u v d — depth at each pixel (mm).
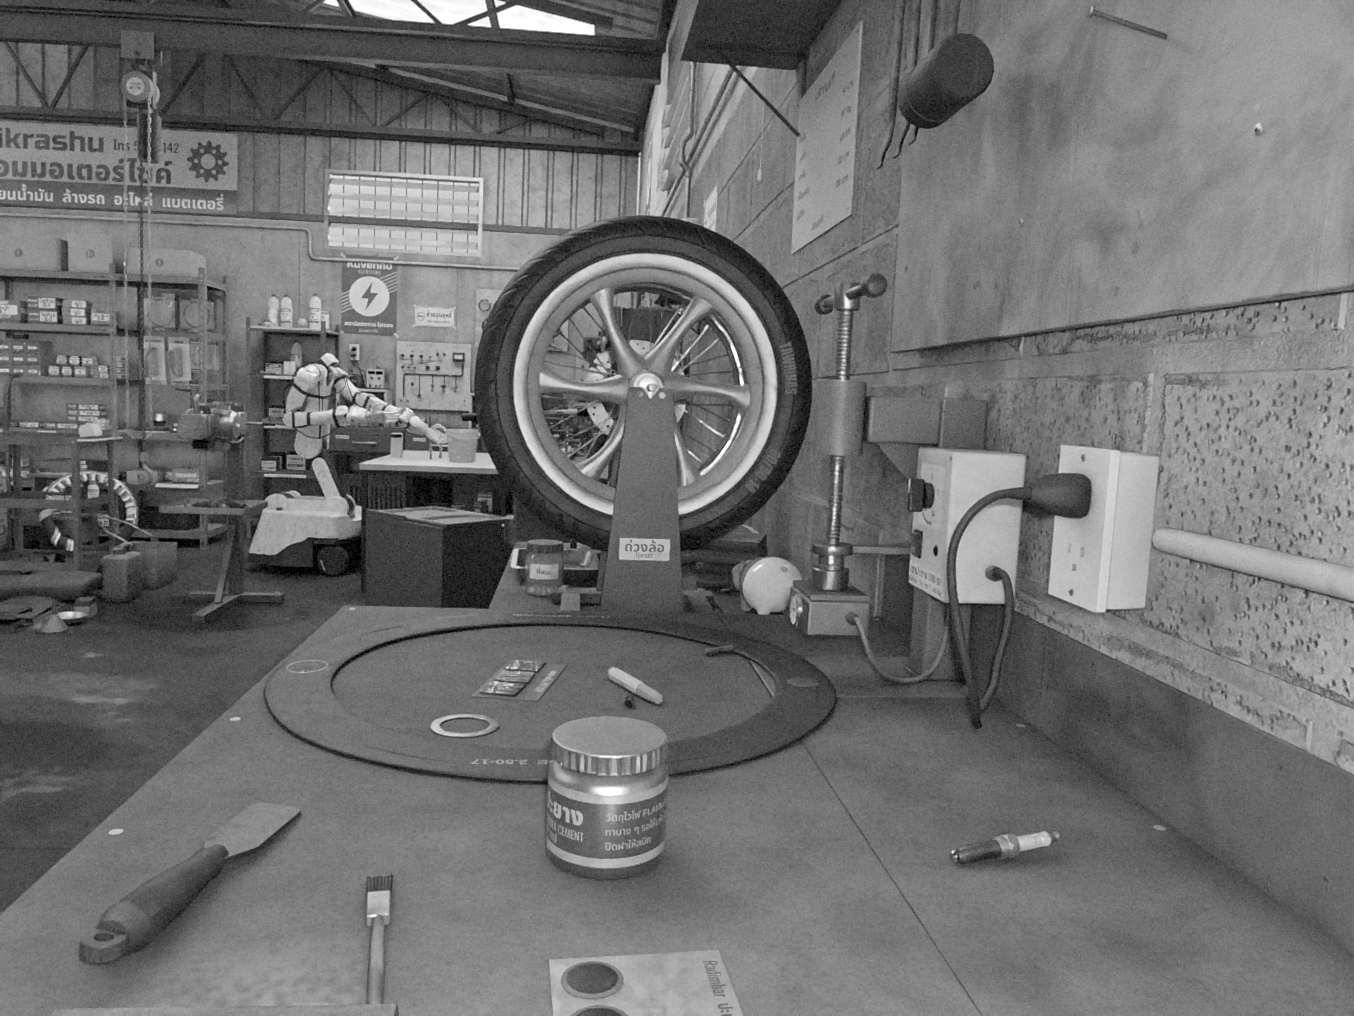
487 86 7170
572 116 7478
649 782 552
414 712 821
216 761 691
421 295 7405
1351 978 471
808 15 1676
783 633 1171
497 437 1360
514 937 484
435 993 434
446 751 722
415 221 7342
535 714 830
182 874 487
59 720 3106
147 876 523
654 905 521
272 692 840
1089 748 765
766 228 2222
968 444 964
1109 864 590
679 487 1429
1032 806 676
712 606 1543
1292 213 522
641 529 1332
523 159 7430
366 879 534
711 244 1361
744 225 2516
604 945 480
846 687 953
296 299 7311
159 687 3502
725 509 1407
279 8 6389
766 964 470
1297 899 537
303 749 723
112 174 7067
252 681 3632
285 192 7267
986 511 873
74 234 6264
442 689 889
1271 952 494
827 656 1070
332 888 522
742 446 1425
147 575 5158
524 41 5193
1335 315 532
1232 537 613
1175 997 452
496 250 7426
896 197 1302
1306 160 512
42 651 3883
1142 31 640
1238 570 584
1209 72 596
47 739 2936
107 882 514
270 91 7174
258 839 560
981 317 934
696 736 793
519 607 1481
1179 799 648
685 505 1408
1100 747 749
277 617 4665
